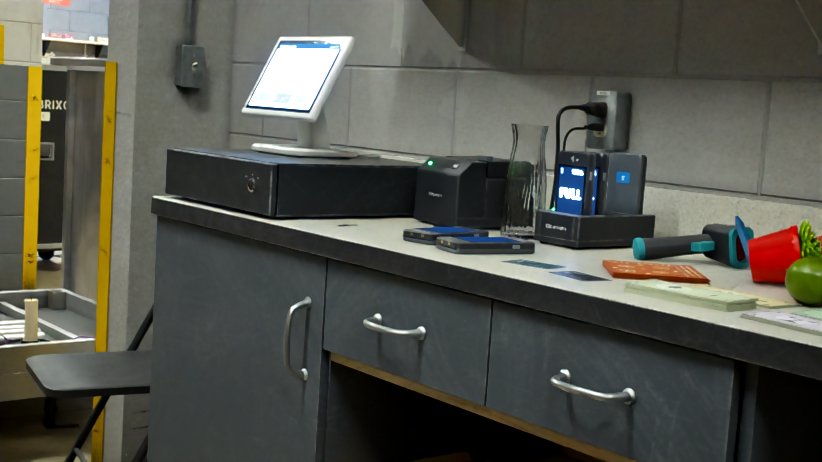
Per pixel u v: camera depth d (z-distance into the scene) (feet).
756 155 6.623
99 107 15.146
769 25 6.543
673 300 4.840
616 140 7.274
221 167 7.369
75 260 15.779
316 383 6.566
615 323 4.795
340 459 6.699
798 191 6.420
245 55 10.910
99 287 11.155
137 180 10.632
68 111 15.617
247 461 7.163
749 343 4.297
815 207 6.291
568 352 5.058
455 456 6.969
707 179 6.886
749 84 6.651
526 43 8.032
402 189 7.560
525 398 5.270
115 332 10.929
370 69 9.415
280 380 6.856
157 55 10.605
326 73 7.636
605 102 7.274
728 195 6.774
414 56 8.978
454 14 8.437
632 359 4.782
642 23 7.243
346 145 9.691
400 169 7.529
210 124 11.033
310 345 6.606
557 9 7.800
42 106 22.113
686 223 6.929
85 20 38.632
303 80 7.795
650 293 4.925
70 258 15.881
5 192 20.113
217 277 7.408
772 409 4.481
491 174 7.150
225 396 7.357
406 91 9.062
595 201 6.581
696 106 6.938
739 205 6.640
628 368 4.799
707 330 4.441
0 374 11.588
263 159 7.199
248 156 7.426
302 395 6.678
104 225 11.043
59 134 22.391
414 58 8.978
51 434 12.345
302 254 6.652
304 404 6.664
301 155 7.678
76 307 14.548
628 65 7.335
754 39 6.620
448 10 8.397
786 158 6.474
